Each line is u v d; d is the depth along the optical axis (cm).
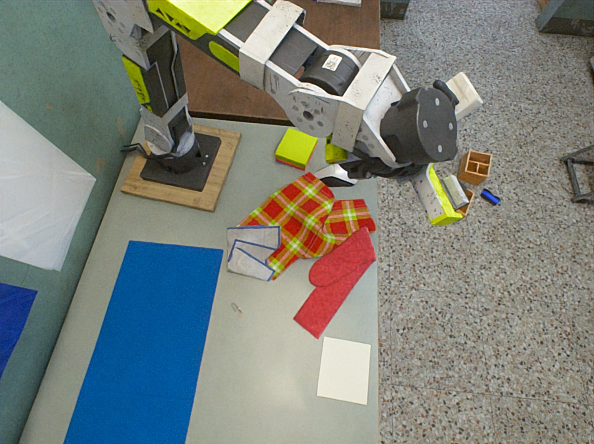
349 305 61.3
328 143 33.3
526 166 168.8
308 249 63.6
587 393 126.1
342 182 70.2
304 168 72.0
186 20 27.2
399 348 130.7
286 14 28.1
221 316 59.7
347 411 54.2
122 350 56.8
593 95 190.8
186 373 55.7
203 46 29.1
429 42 205.3
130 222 66.8
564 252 149.8
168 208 68.3
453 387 125.5
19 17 44.8
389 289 140.3
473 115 181.8
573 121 182.2
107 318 58.9
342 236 65.0
